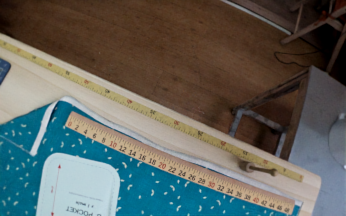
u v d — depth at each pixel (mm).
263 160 367
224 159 361
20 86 348
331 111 534
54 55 1283
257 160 366
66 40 1311
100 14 1371
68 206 317
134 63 1326
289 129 556
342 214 481
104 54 1318
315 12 1588
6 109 337
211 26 1434
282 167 369
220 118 1314
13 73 351
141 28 1378
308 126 517
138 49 1346
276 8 1538
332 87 550
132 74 1311
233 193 346
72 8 1362
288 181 365
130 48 1343
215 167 357
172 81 1328
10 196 309
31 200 312
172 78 1331
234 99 1346
